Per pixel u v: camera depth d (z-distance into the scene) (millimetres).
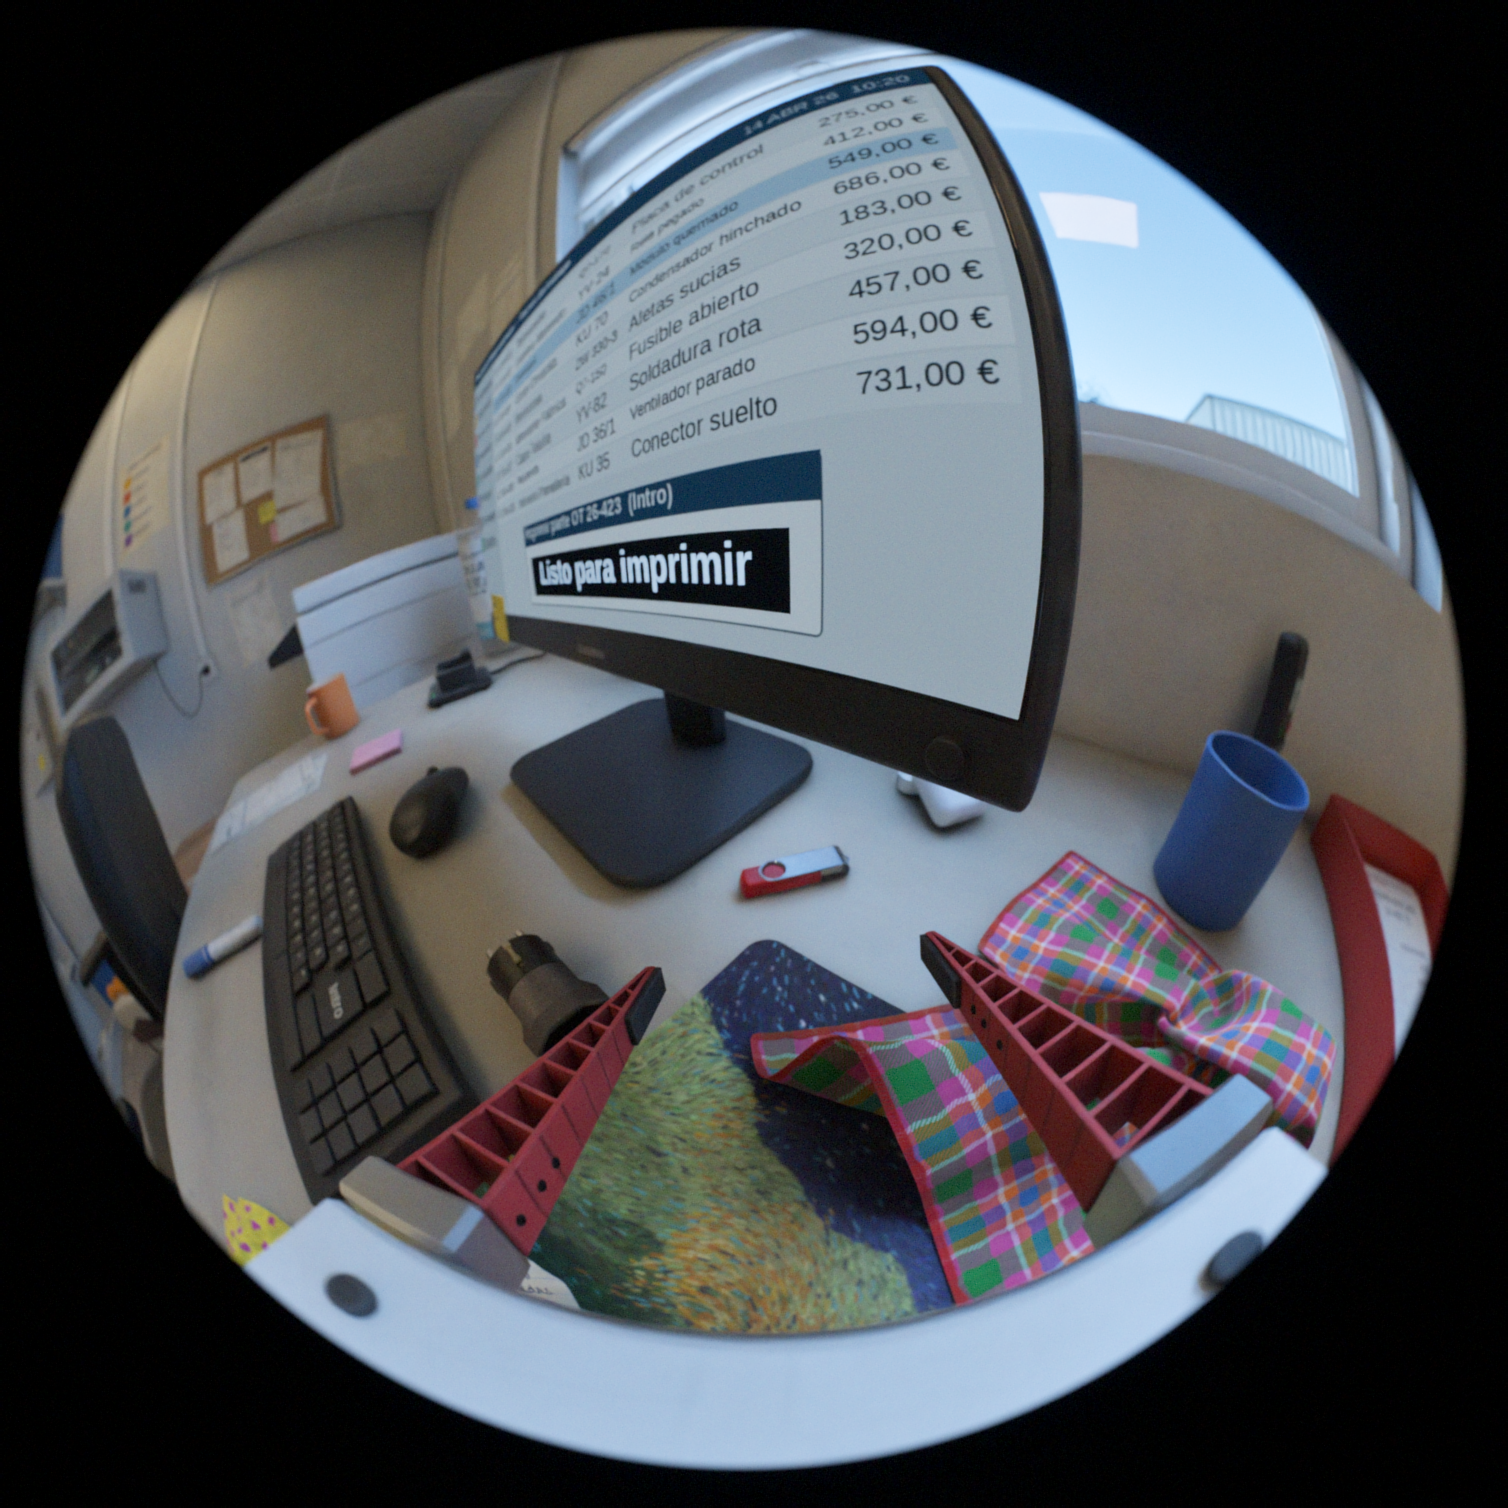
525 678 623
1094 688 308
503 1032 162
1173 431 205
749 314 113
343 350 720
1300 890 120
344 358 746
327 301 495
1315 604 116
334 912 194
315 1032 121
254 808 351
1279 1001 53
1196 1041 75
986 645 112
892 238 67
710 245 103
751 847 268
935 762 134
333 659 653
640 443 180
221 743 886
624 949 208
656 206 102
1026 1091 53
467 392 830
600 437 199
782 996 175
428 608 792
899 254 70
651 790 307
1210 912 137
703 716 344
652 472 181
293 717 1149
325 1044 120
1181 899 156
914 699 136
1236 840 122
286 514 878
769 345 116
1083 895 192
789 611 158
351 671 692
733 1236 85
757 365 123
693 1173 108
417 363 1008
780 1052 150
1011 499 91
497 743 434
